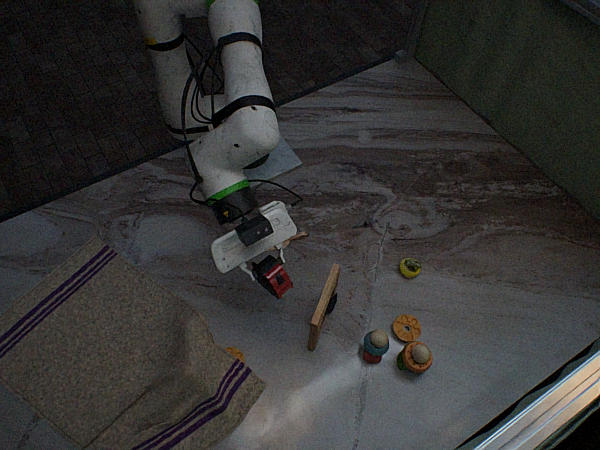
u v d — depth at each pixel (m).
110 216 1.464
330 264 1.389
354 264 1.390
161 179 1.547
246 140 0.892
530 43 1.426
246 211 0.965
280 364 1.227
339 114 1.725
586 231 1.470
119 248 1.403
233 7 0.990
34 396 1.167
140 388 1.147
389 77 1.841
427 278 1.370
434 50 1.796
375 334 1.153
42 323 1.269
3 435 1.122
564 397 0.656
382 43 3.096
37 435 1.123
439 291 1.349
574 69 1.338
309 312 1.306
